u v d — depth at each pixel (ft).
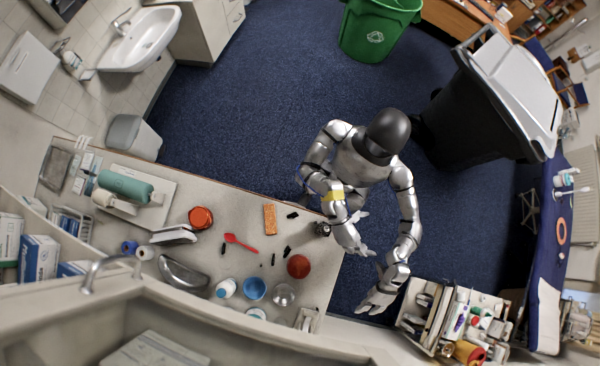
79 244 1.134
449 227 6.424
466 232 6.478
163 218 2.877
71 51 2.062
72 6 1.304
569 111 5.817
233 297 2.989
